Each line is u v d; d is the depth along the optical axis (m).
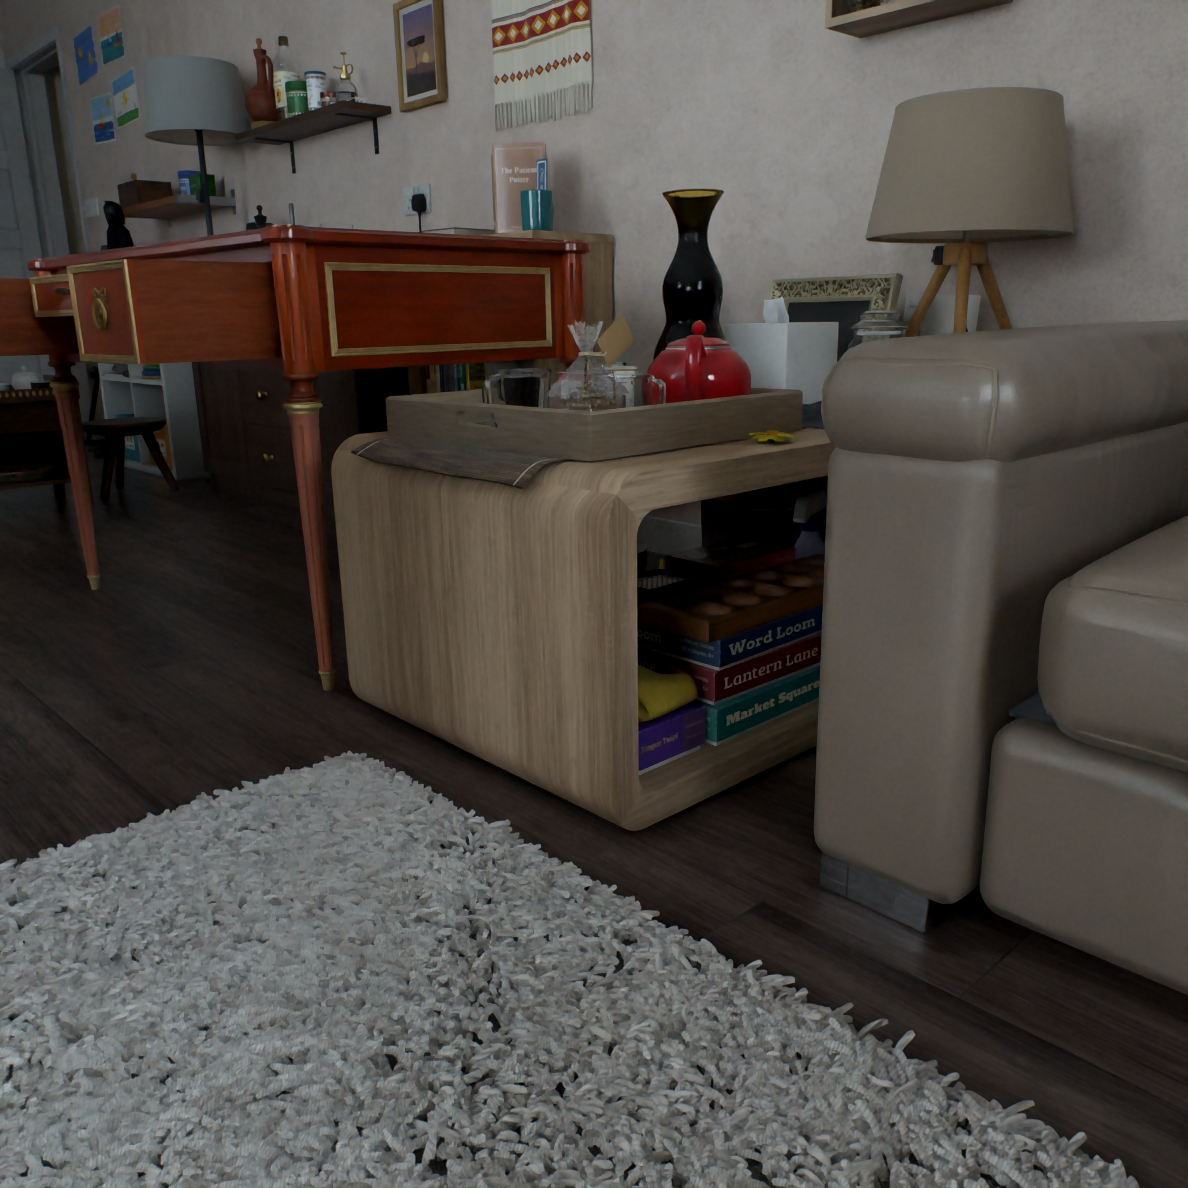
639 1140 0.771
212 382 3.716
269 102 3.631
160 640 2.084
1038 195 1.628
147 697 1.768
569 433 1.235
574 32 2.621
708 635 1.336
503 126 2.892
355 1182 0.734
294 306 1.600
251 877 1.143
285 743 1.566
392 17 3.185
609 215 2.674
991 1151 0.757
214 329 1.587
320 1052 0.879
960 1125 0.799
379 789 1.357
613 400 1.284
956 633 0.939
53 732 1.624
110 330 1.567
